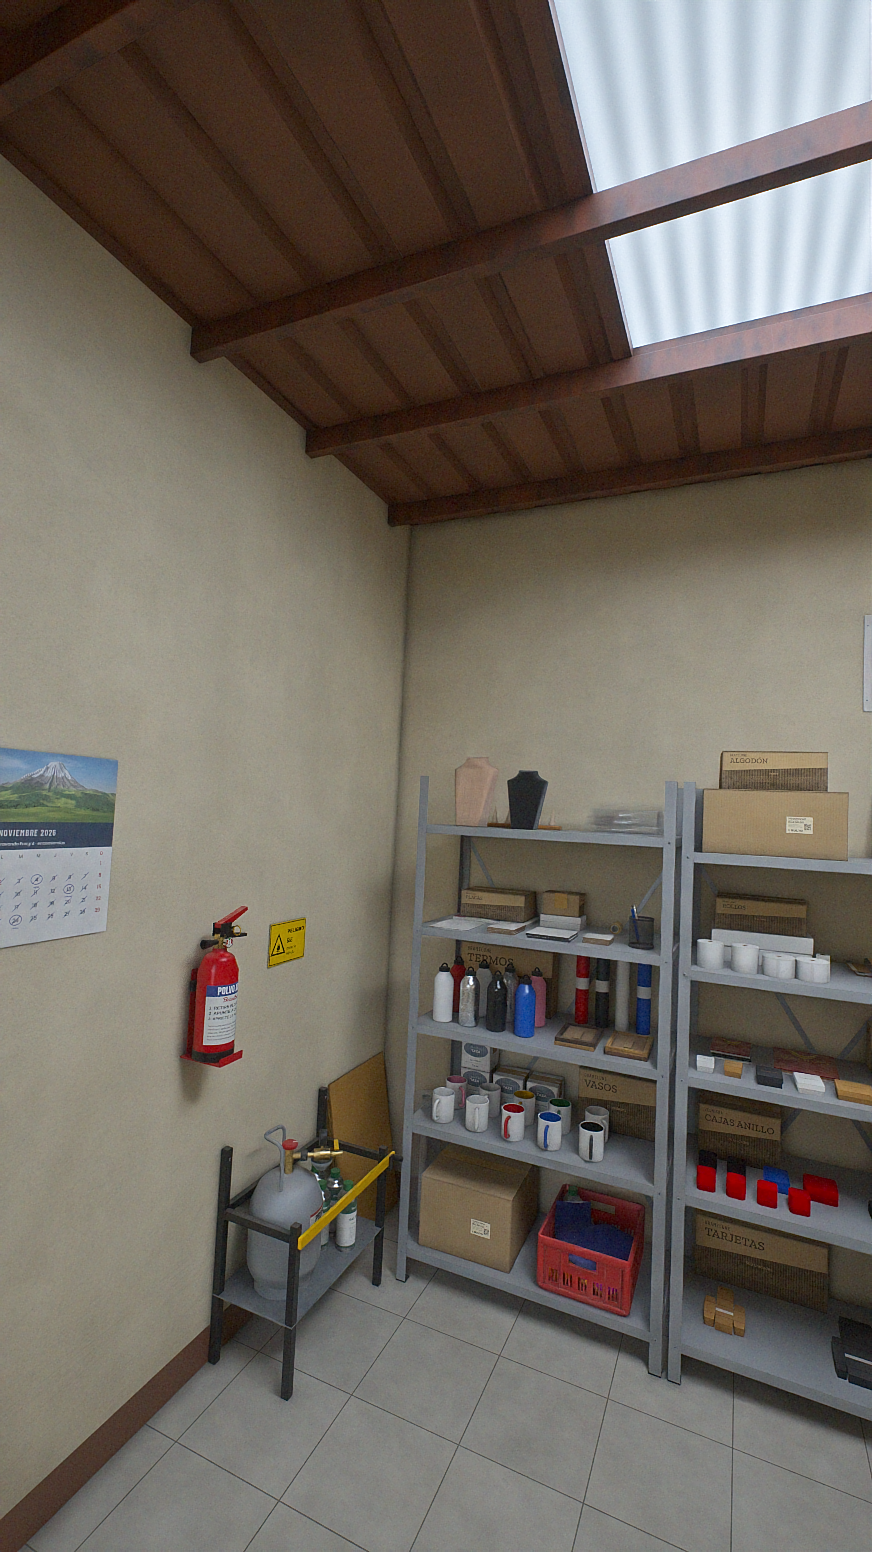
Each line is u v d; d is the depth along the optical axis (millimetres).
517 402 2036
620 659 2669
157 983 1804
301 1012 2401
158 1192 1821
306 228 1532
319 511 2441
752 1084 2010
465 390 2116
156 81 1249
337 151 1379
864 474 2364
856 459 2376
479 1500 1636
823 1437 1850
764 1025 2373
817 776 2066
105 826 1642
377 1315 2219
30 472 1458
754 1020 2387
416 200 1448
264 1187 2045
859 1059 2251
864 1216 1961
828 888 2322
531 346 1903
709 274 1681
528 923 2550
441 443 2432
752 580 2490
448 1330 2169
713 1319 2080
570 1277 2271
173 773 1840
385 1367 2013
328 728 2521
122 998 1702
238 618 2063
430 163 1390
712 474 2369
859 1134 2236
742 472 2346
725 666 2508
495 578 2914
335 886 2586
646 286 1728
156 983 1801
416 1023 2430
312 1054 2468
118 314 1652
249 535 2101
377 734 2859
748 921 2213
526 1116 2429
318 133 1344
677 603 2594
